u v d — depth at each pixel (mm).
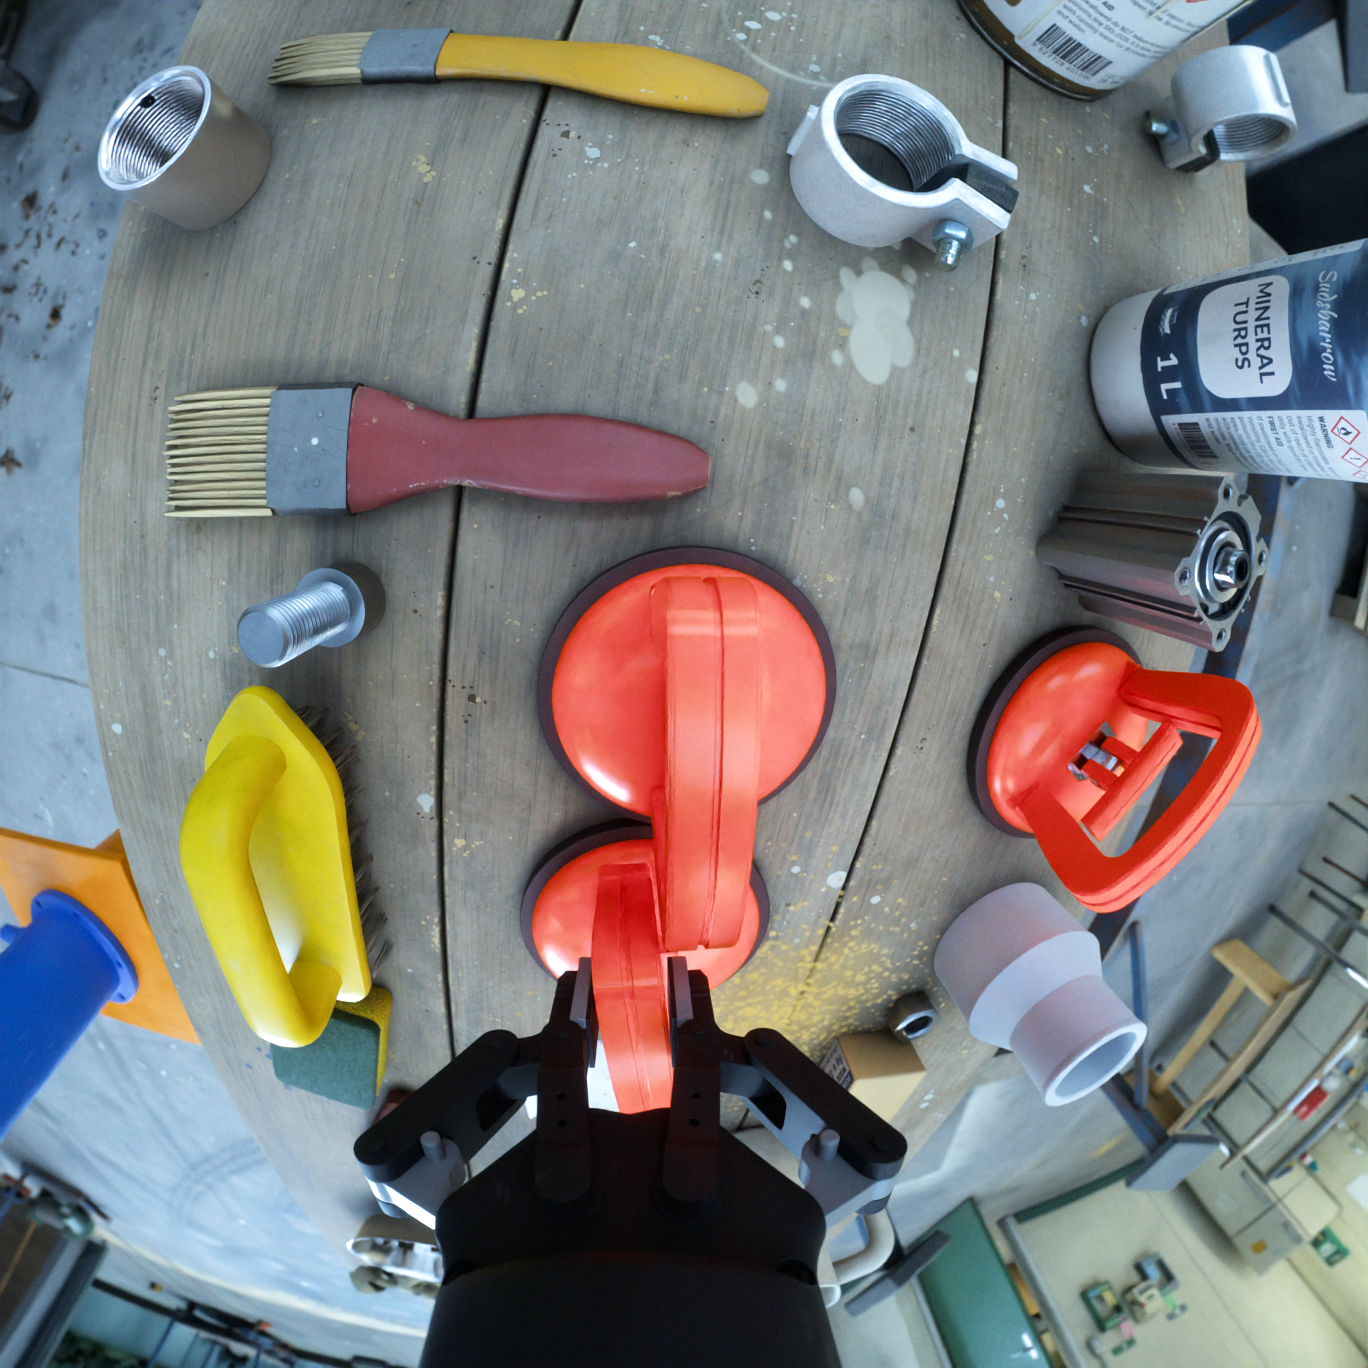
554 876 236
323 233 162
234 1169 1540
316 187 155
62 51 446
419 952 255
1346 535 1247
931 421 211
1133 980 1080
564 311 185
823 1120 110
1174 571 156
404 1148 94
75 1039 236
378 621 206
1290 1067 2059
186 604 194
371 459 177
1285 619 1287
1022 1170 2209
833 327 197
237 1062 273
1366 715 1549
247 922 151
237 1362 2628
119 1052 1277
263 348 171
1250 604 941
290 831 190
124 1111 1398
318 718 204
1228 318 130
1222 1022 2111
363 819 231
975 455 217
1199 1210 2142
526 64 142
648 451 189
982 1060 348
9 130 452
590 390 195
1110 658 232
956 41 158
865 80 134
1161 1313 1480
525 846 243
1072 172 182
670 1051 163
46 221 605
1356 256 78
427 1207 84
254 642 142
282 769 180
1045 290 199
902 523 222
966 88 166
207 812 146
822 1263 226
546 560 210
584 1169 90
